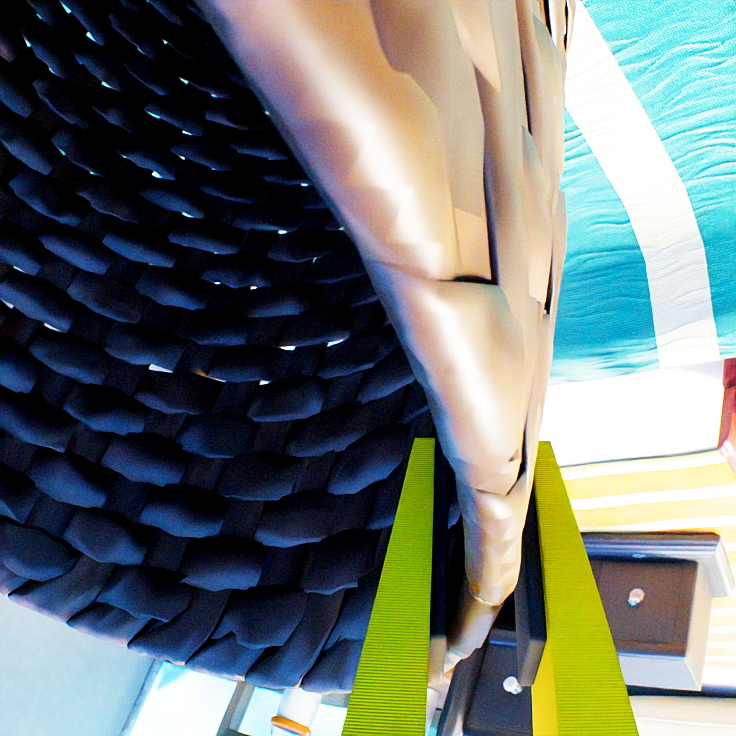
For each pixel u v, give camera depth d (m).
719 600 0.729
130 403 0.241
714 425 0.518
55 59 0.279
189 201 0.287
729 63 0.306
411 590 0.086
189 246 0.276
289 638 0.163
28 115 0.271
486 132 0.051
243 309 0.258
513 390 0.053
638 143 0.359
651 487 0.602
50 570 0.211
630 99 0.341
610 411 0.546
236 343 0.248
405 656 0.079
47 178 0.270
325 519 0.179
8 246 0.256
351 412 0.198
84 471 0.229
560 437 0.594
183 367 0.247
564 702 0.073
